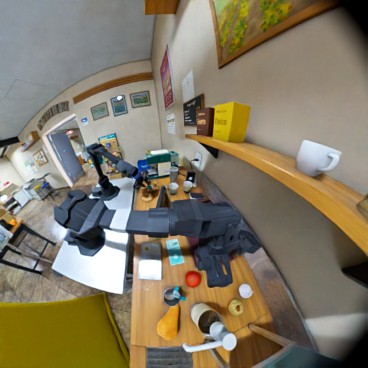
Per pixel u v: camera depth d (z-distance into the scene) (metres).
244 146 0.150
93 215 0.153
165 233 0.110
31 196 2.732
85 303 0.307
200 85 0.318
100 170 0.618
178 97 0.639
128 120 1.774
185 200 0.153
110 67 0.966
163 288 0.206
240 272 0.155
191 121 0.562
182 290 0.185
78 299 0.296
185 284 0.201
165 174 0.824
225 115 0.165
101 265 0.291
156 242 0.379
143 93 1.387
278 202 0.108
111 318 0.327
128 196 0.683
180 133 0.876
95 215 0.152
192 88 0.396
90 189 2.624
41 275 0.565
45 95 0.887
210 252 0.122
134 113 1.676
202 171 0.604
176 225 0.111
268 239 0.120
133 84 1.258
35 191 2.333
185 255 0.298
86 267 0.276
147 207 0.581
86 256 0.323
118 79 1.157
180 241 0.358
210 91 0.277
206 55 0.156
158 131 1.940
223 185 0.391
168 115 1.105
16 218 0.639
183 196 0.601
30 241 1.041
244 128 0.155
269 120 0.096
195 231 0.104
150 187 0.706
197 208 0.120
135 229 0.123
